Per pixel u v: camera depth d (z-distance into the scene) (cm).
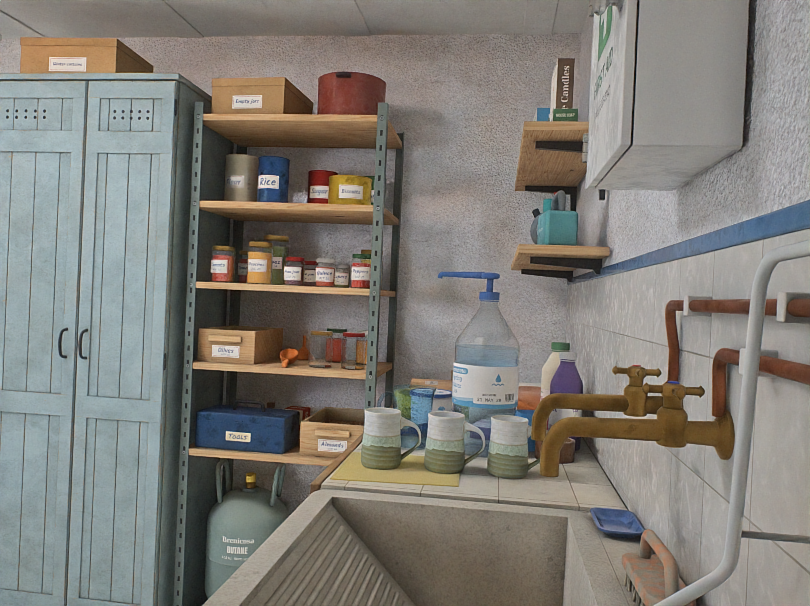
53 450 233.8
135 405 228.9
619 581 93.5
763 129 71.9
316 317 273.5
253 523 240.4
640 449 118.6
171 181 227.8
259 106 237.5
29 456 235.1
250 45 277.3
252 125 239.9
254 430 235.2
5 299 236.4
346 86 236.3
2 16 266.3
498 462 145.6
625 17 77.6
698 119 76.0
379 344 269.8
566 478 147.8
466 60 264.9
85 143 232.6
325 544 113.2
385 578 122.6
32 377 234.9
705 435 74.7
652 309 114.3
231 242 278.5
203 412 238.7
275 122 234.2
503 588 122.6
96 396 231.1
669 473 98.7
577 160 198.5
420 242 267.5
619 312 145.1
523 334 261.9
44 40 244.7
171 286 230.0
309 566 103.7
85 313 231.5
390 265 269.2
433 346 266.8
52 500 233.9
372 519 126.1
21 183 235.5
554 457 77.3
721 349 73.6
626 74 77.1
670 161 84.7
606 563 99.9
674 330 95.2
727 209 82.4
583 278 207.9
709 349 82.8
